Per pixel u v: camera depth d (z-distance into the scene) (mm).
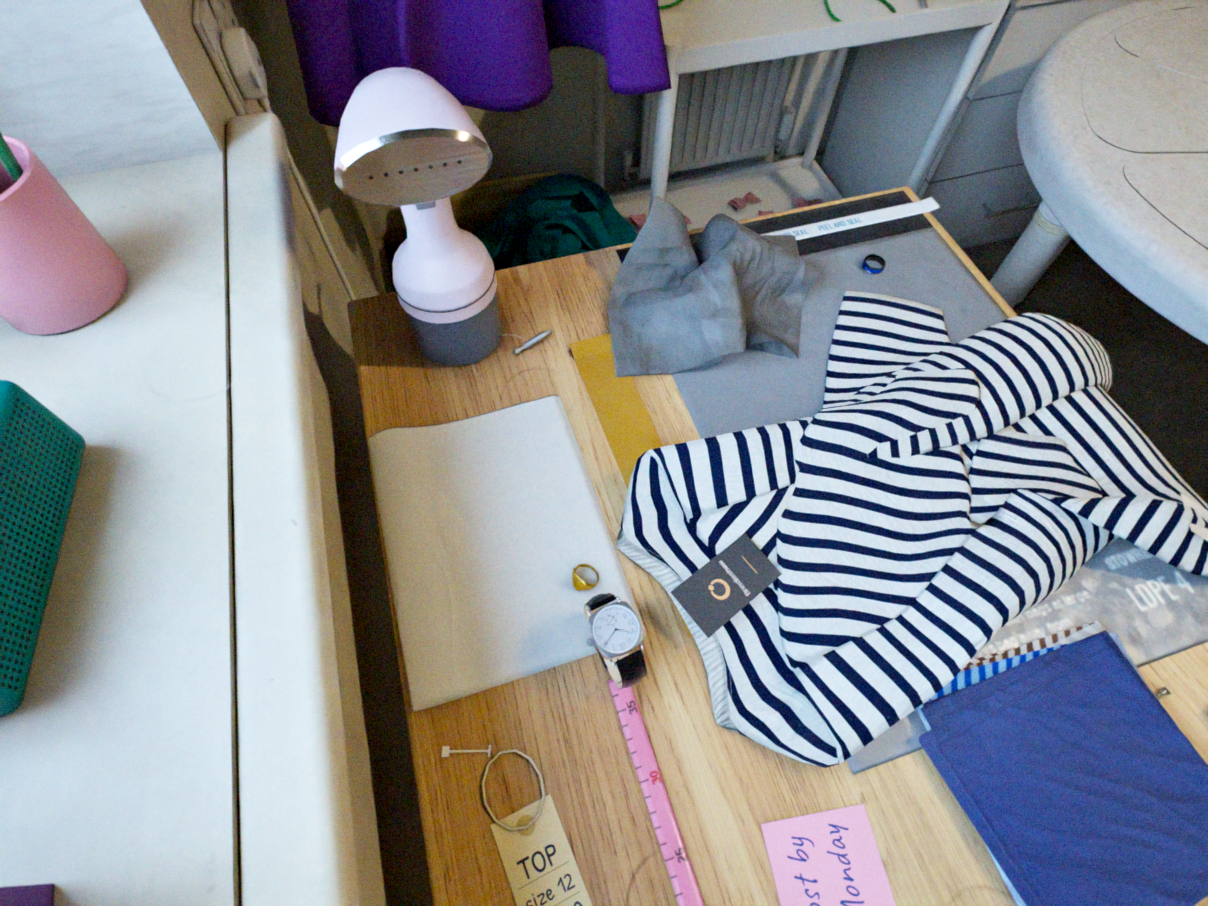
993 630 491
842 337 694
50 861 287
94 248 432
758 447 576
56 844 290
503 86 790
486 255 606
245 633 340
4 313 422
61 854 289
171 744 312
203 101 530
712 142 1711
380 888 468
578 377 666
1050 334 659
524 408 644
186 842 292
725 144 1728
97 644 336
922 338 694
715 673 512
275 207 512
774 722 492
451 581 547
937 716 492
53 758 308
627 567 561
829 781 478
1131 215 855
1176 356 1666
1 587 313
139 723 317
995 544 537
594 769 480
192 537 367
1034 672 508
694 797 472
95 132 506
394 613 538
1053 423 637
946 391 616
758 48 1062
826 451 589
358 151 428
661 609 543
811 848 456
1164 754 478
